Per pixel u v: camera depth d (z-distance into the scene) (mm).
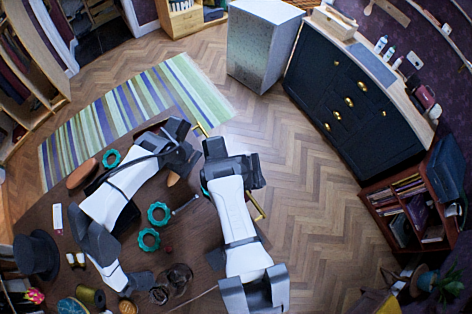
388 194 1251
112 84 1976
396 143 1078
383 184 1259
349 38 1127
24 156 1579
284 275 216
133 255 588
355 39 1136
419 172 880
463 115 676
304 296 1289
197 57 2148
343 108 1388
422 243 1006
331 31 1098
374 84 1018
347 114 1382
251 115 1870
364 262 1386
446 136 828
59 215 605
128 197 351
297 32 1495
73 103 1873
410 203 1083
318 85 1500
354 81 1160
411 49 876
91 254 283
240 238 265
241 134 1790
